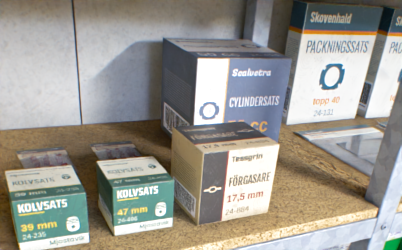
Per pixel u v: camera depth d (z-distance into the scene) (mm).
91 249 524
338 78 978
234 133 602
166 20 845
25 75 781
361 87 1026
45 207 487
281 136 909
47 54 780
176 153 603
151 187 538
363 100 1071
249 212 624
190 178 581
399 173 663
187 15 859
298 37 886
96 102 863
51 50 780
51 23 759
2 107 790
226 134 595
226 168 564
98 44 811
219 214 599
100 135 814
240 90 742
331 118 1029
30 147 740
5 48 746
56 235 511
